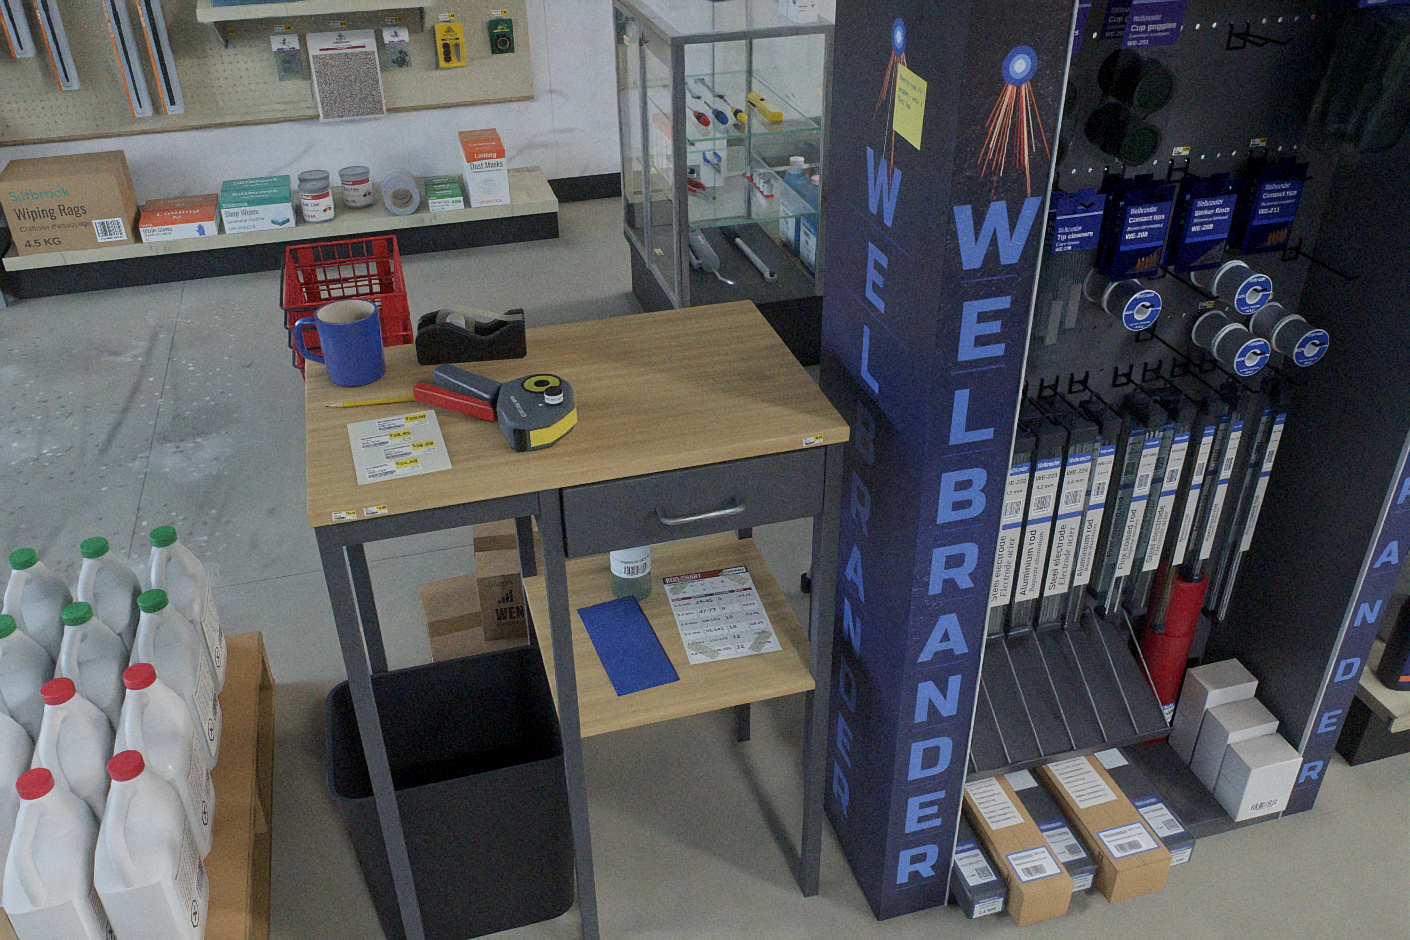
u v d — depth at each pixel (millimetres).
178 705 1877
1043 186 1328
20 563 2081
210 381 3578
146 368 3655
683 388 1603
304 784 2218
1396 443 1734
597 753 2275
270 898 2005
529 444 1459
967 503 1537
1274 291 1851
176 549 2157
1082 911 1962
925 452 1476
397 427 1520
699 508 1511
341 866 2059
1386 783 2186
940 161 1312
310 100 4371
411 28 4341
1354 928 1928
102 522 2954
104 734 1842
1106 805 1992
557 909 1949
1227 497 2058
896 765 1762
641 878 2029
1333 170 1764
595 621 1855
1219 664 2130
